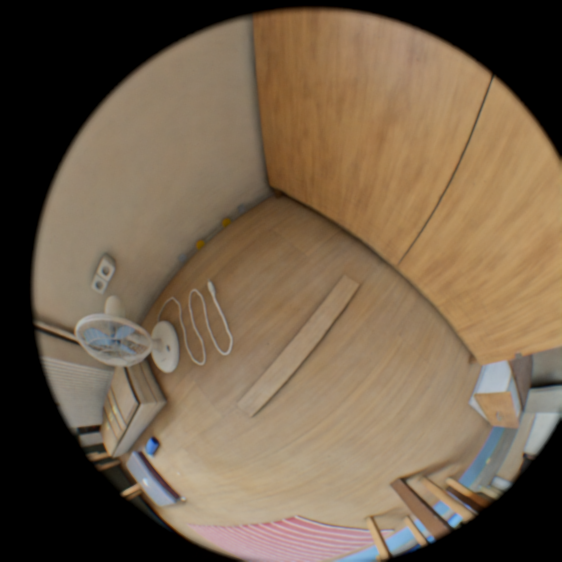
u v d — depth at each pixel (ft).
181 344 1.365
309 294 1.649
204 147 0.892
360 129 0.658
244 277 1.715
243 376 1.303
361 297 1.643
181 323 1.449
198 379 1.227
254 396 1.187
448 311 1.200
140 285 1.207
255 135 1.218
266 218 2.078
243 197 1.949
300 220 2.055
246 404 1.143
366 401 1.217
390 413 1.132
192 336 1.420
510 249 0.331
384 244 1.414
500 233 0.369
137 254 0.983
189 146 0.731
